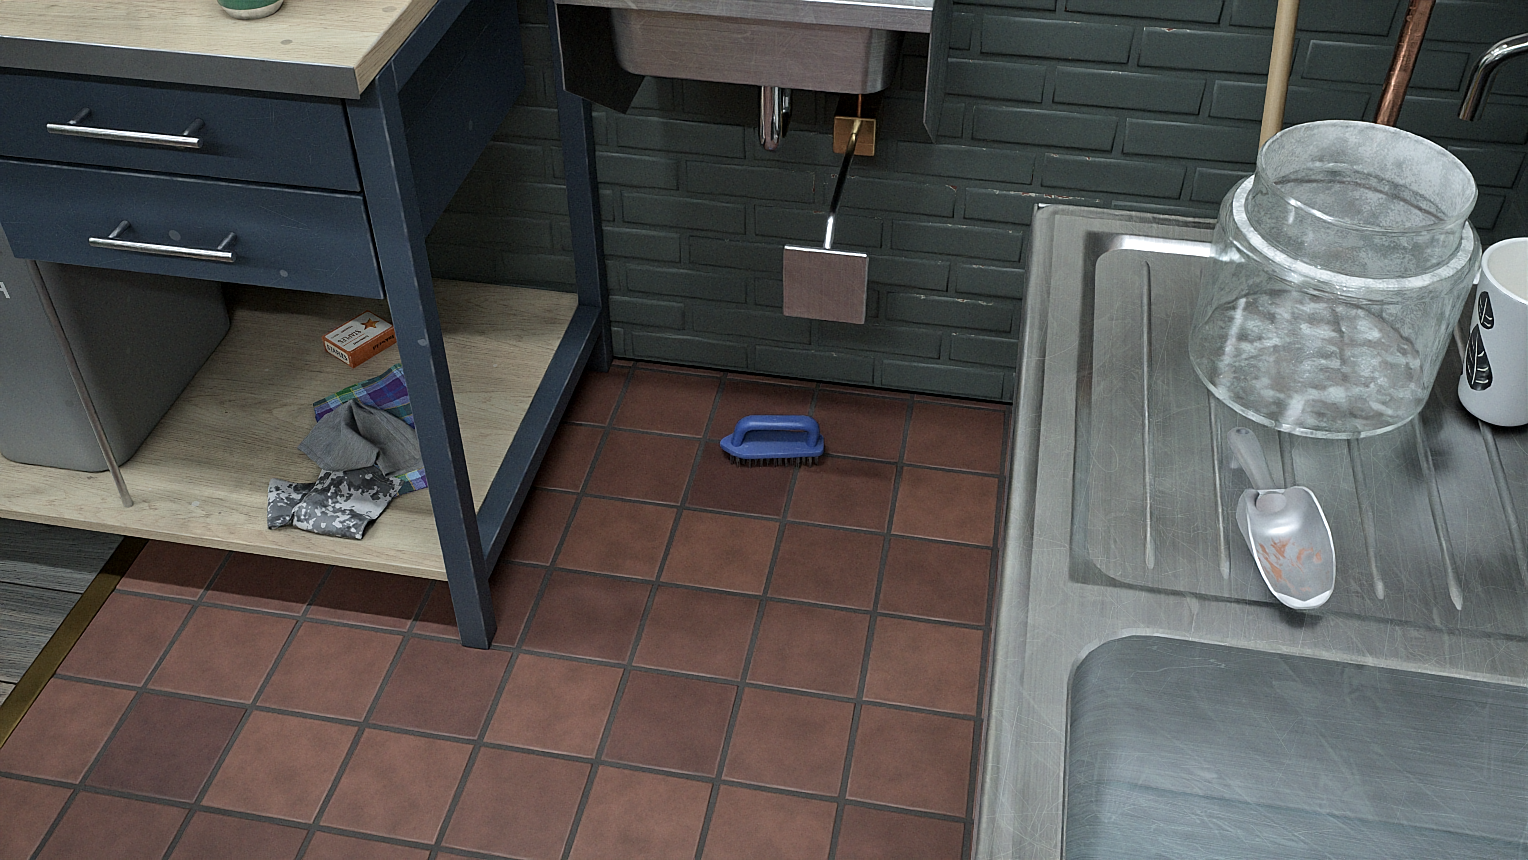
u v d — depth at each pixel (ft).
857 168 7.074
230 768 6.078
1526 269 3.154
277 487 6.652
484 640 6.510
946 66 6.515
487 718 6.274
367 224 5.088
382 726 6.244
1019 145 6.839
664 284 7.759
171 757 6.122
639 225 7.556
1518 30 6.041
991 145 6.867
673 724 6.240
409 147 5.362
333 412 6.951
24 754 6.137
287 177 5.014
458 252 7.888
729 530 7.126
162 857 5.761
